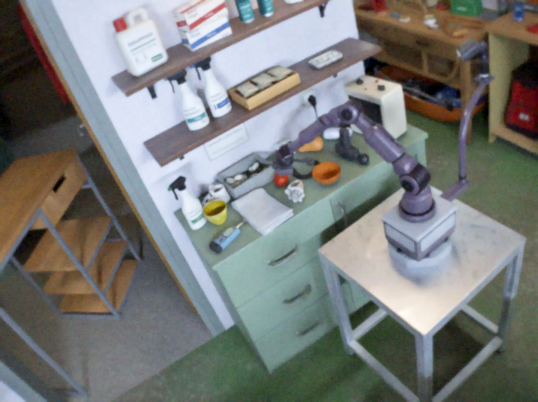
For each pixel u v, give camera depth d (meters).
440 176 3.085
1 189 2.507
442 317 1.440
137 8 1.502
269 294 1.993
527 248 2.446
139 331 2.753
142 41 1.520
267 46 1.936
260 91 1.899
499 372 1.980
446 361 2.104
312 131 1.582
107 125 1.746
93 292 2.756
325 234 1.996
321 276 2.114
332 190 1.898
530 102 2.843
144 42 1.525
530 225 2.558
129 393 2.428
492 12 2.999
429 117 3.586
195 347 2.562
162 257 2.413
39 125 5.811
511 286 1.723
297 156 2.143
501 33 2.574
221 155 2.070
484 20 2.935
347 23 2.080
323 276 2.121
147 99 1.783
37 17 1.442
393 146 1.465
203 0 1.598
